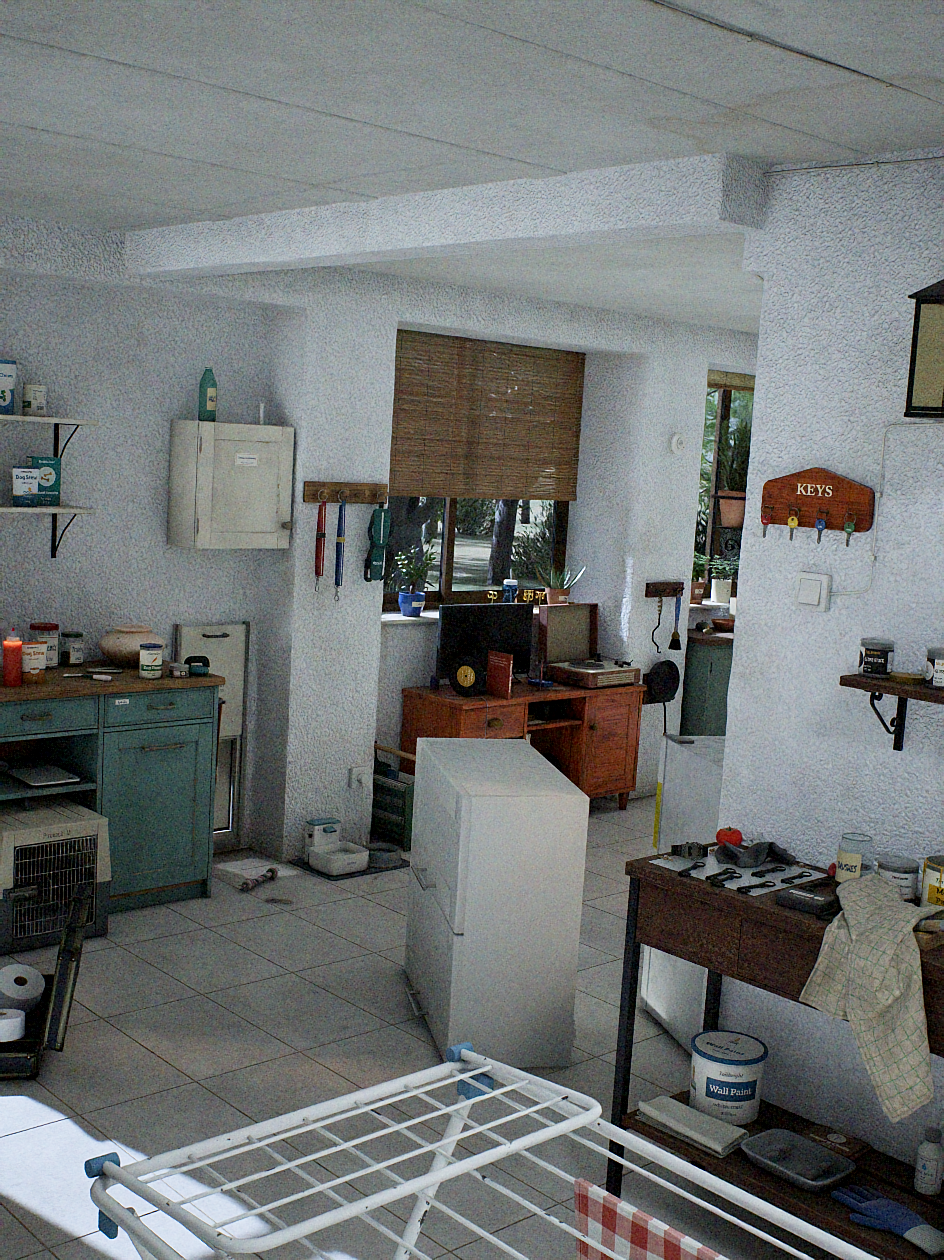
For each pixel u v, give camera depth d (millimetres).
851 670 3104
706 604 7765
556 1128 1495
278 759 5764
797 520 3136
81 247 4847
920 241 2937
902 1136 3056
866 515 3031
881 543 3035
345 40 2394
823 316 3115
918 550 2972
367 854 5685
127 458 5331
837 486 3080
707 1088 3170
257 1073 3840
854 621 3092
